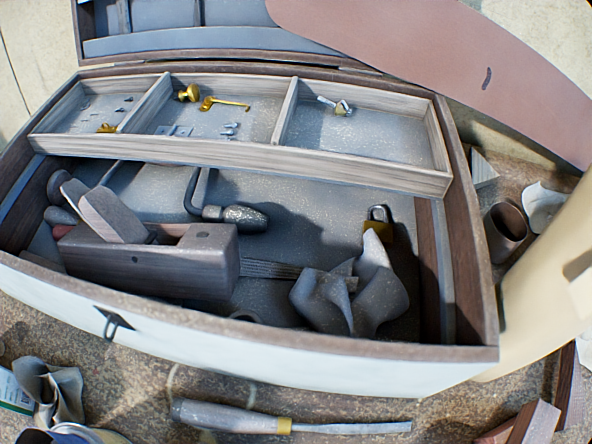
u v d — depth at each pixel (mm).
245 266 409
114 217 339
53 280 232
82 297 228
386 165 336
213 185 501
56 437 176
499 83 381
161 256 325
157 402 318
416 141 416
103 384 323
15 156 369
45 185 453
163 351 312
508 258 437
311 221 463
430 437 292
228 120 433
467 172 316
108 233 330
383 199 489
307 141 407
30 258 389
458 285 284
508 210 434
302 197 489
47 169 452
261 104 457
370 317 334
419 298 392
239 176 513
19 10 469
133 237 350
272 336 216
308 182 507
